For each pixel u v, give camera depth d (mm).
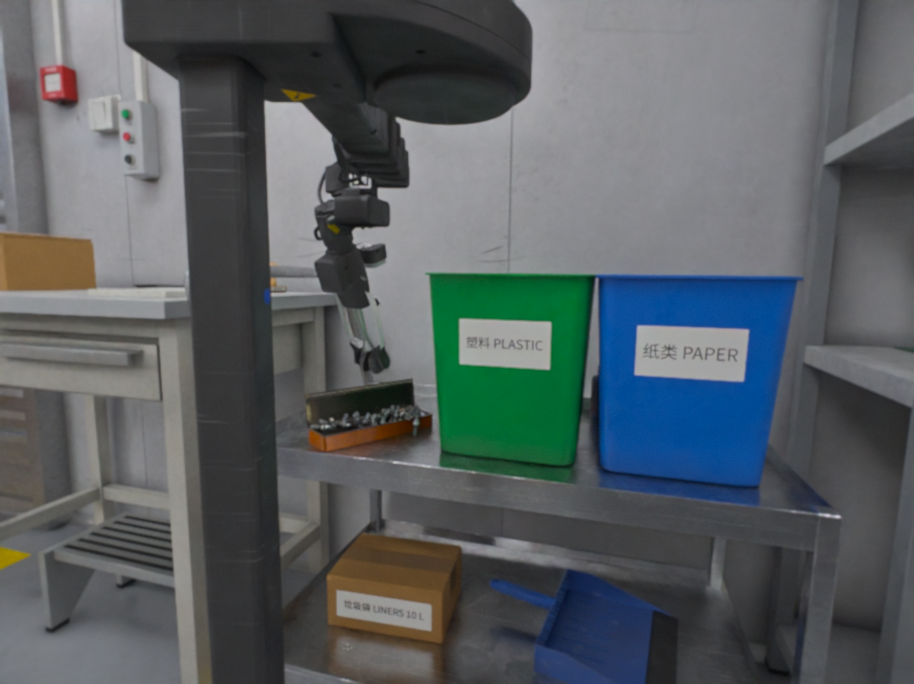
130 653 1113
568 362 725
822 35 968
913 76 936
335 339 1346
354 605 909
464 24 286
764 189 1026
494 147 1169
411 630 891
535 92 1129
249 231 294
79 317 925
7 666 1068
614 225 1115
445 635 904
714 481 697
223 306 295
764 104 1008
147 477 1597
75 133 1513
